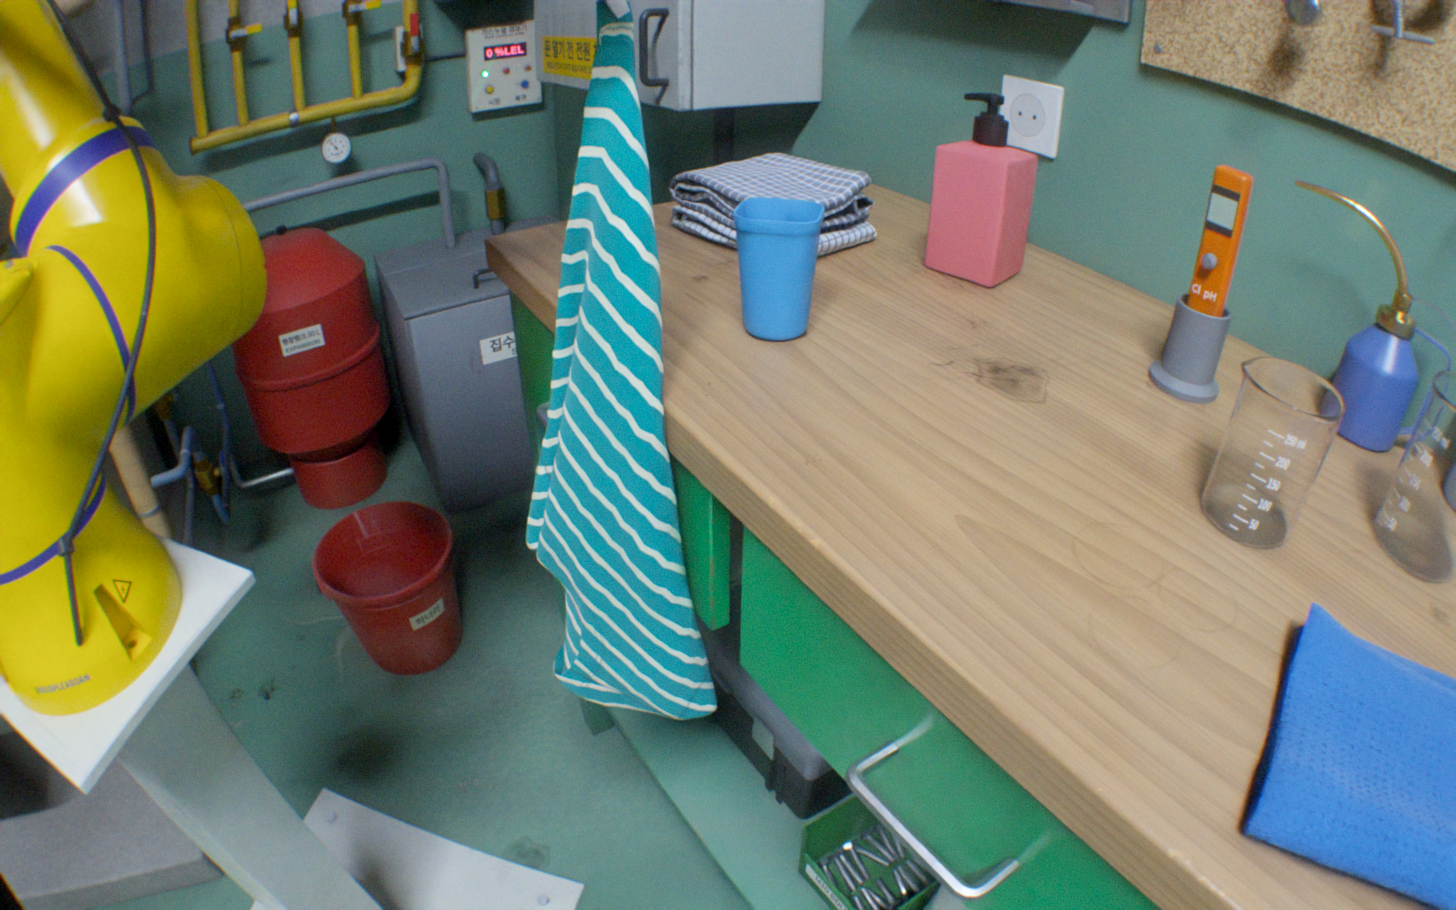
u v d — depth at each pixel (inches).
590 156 17.98
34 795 31.75
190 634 17.17
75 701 13.67
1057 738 11.02
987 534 15.57
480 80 70.15
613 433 19.92
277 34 56.94
